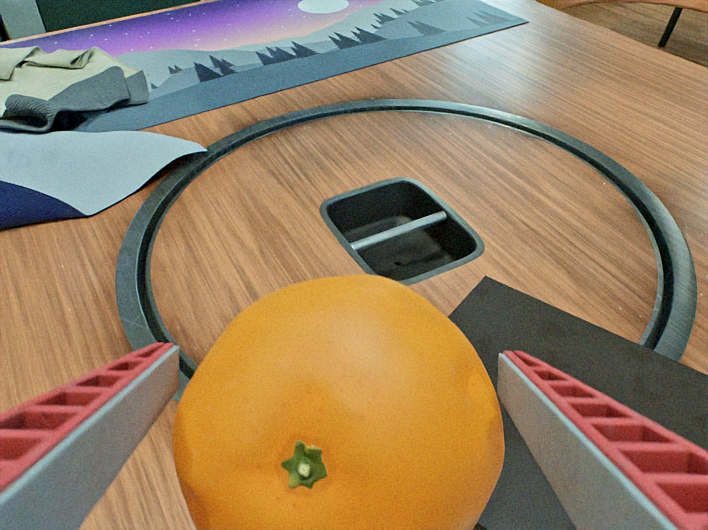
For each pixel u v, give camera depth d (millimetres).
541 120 560
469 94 603
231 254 428
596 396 107
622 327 368
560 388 114
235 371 118
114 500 291
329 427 112
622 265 410
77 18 1856
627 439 95
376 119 571
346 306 121
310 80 634
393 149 530
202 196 483
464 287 397
